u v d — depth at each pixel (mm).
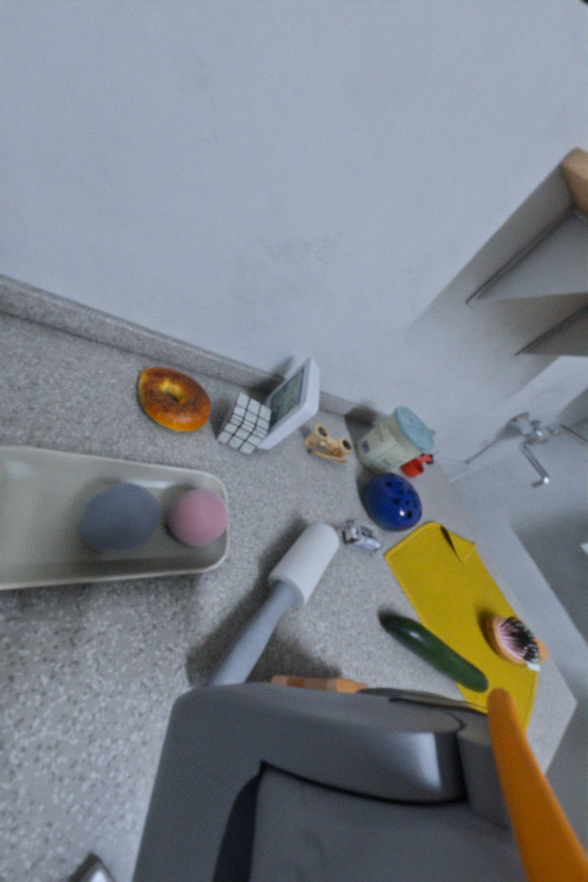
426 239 387
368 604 415
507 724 52
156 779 110
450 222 377
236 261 353
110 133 249
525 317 566
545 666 611
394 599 452
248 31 222
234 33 222
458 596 559
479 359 646
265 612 287
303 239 350
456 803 62
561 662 1143
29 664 207
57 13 196
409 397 711
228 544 314
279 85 249
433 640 399
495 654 530
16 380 301
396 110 278
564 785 1096
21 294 319
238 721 81
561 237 409
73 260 317
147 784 209
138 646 244
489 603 613
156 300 371
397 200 341
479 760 60
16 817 173
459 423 916
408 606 463
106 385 356
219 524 284
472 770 60
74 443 300
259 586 332
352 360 547
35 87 221
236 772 75
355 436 663
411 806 59
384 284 427
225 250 341
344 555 439
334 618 369
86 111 237
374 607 419
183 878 72
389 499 497
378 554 487
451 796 61
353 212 340
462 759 63
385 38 240
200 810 77
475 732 68
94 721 210
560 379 824
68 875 172
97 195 279
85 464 281
